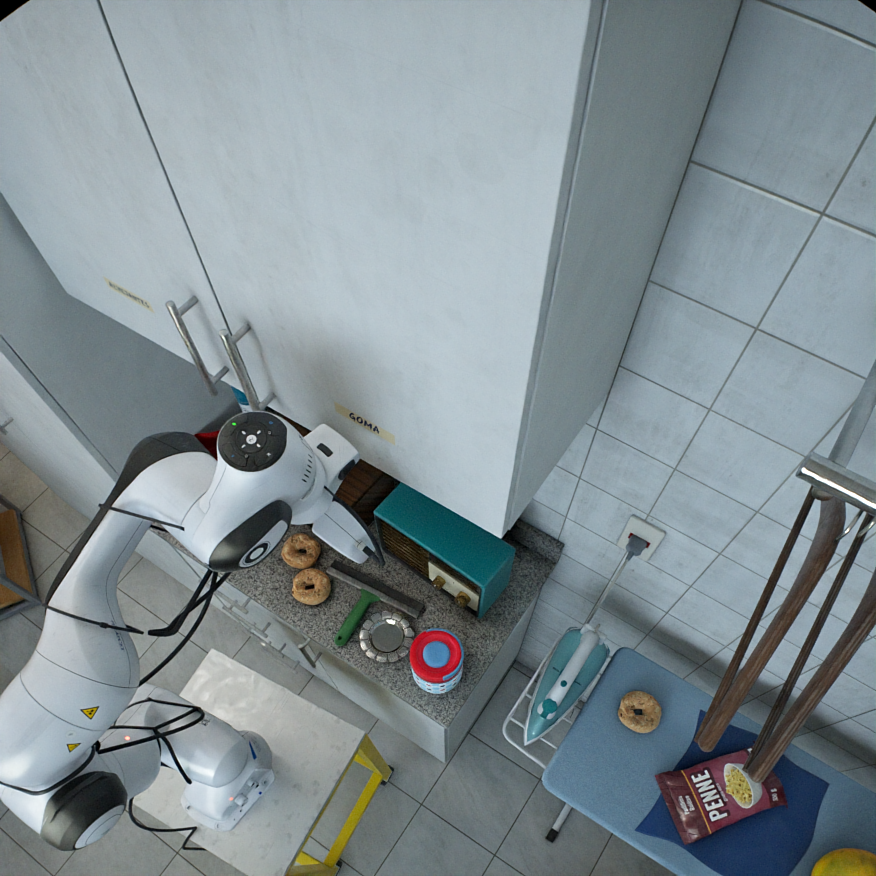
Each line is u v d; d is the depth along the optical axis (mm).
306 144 488
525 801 2105
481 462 724
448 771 2145
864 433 767
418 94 401
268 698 1430
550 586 1640
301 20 402
